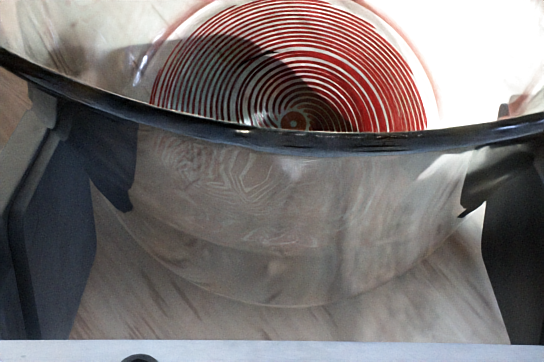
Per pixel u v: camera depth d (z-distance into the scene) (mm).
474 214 164
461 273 162
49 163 129
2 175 122
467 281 161
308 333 160
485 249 153
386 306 161
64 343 84
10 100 172
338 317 160
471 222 164
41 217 124
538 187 121
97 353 83
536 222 122
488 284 161
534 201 123
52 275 130
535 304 122
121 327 161
